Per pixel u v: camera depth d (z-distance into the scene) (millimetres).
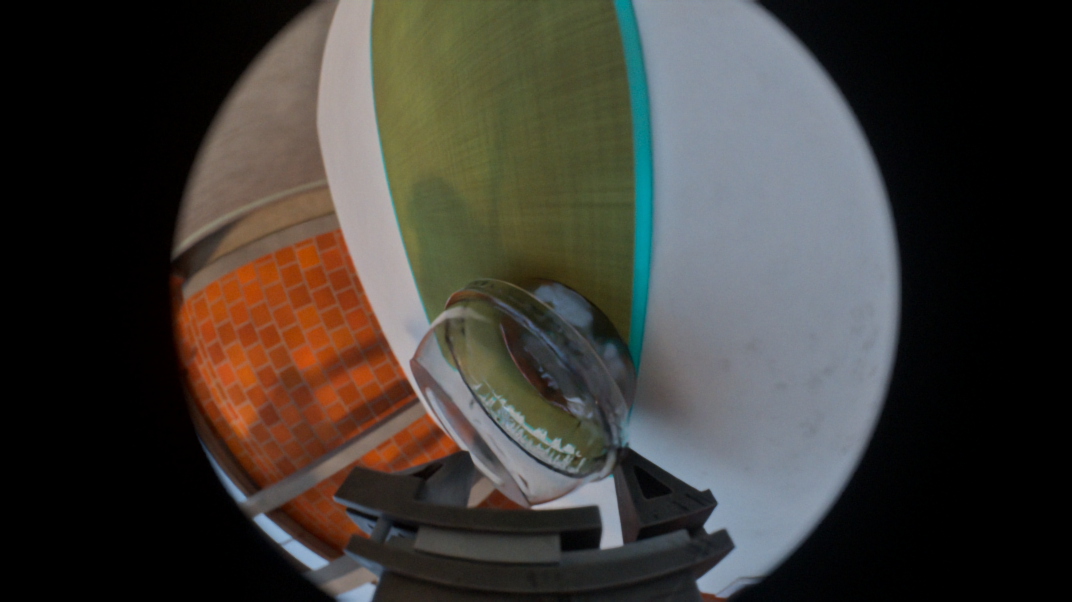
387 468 2013
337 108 323
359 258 599
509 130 98
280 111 504
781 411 64
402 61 129
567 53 66
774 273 56
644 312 91
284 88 418
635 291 89
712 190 61
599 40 57
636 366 103
